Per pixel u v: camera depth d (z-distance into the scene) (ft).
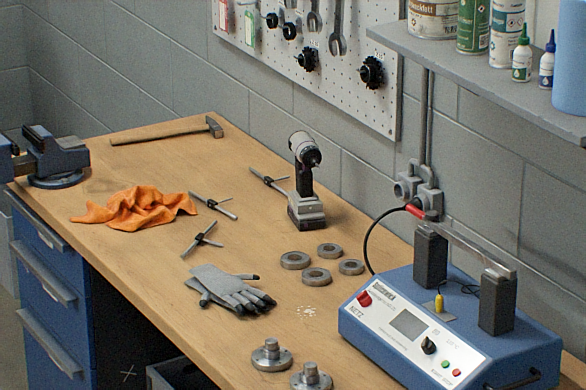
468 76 10.271
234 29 14.523
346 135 13.338
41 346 14.747
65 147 13.760
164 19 15.957
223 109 15.285
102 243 12.811
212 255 12.623
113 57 17.358
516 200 11.436
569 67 9.555
